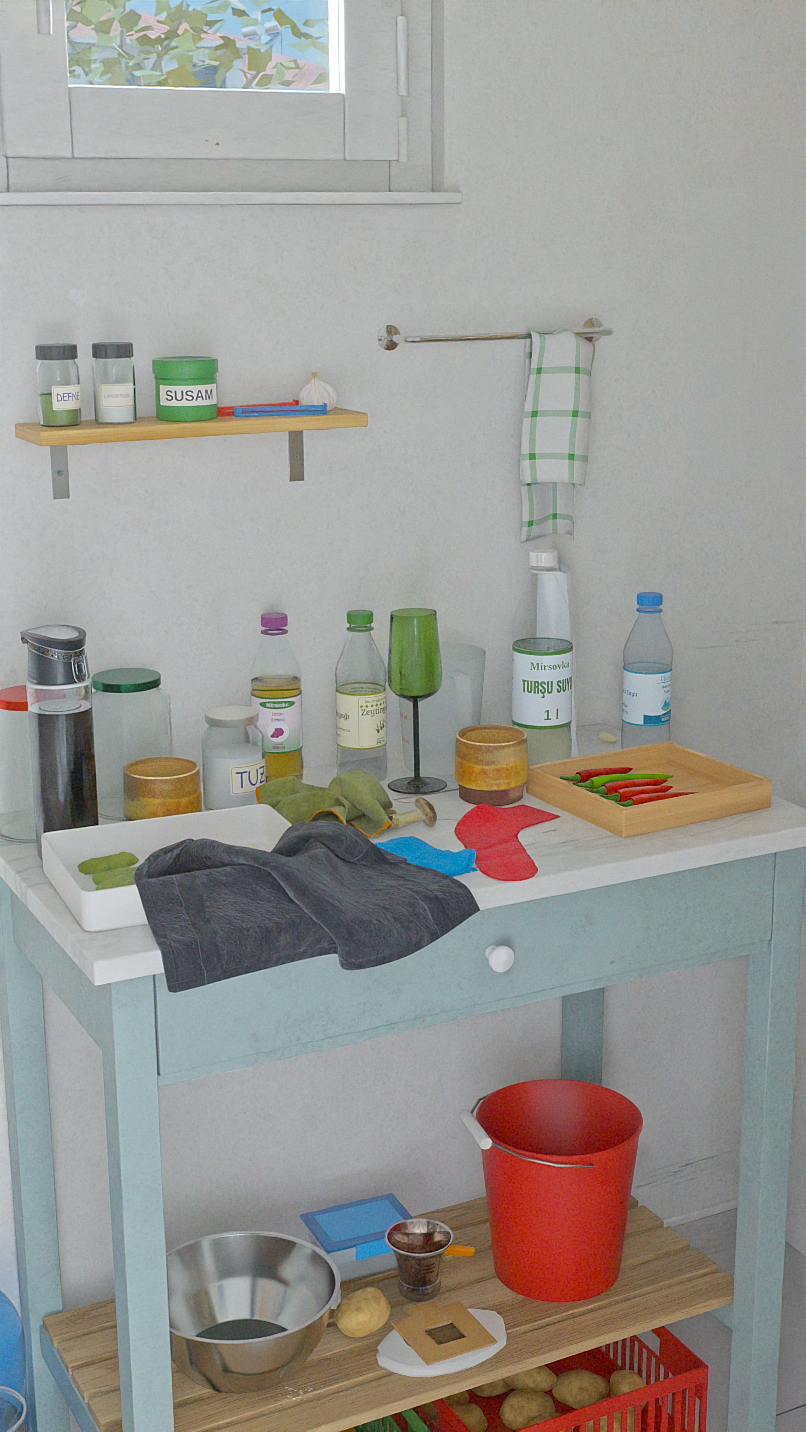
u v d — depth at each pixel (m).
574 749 2.389
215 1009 1.839
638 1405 2.319
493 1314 2.272
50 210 2.054
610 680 2.554
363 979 1.911
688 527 2.555
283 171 2.199
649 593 2.352
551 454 2.326
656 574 2.548
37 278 2.065
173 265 2.133
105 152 2.076
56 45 2.024
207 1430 2.094
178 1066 1.835
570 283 2.379
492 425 2.375
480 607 2.431
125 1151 1.831
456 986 1.968
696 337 2.487
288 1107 2.475
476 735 2.248
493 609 2.440
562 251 2.363
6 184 2.055
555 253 2.359
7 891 2.158
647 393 2.472
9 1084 2.237
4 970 2.184
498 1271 2.370
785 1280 2.815
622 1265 2.412
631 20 2.331
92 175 2.096
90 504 2.154
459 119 2.255
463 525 2.390
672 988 2.737
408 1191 2.600
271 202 2.118
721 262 2.478
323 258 2.216
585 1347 2.247
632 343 2.443
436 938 1.884
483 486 2.390
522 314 2.358
